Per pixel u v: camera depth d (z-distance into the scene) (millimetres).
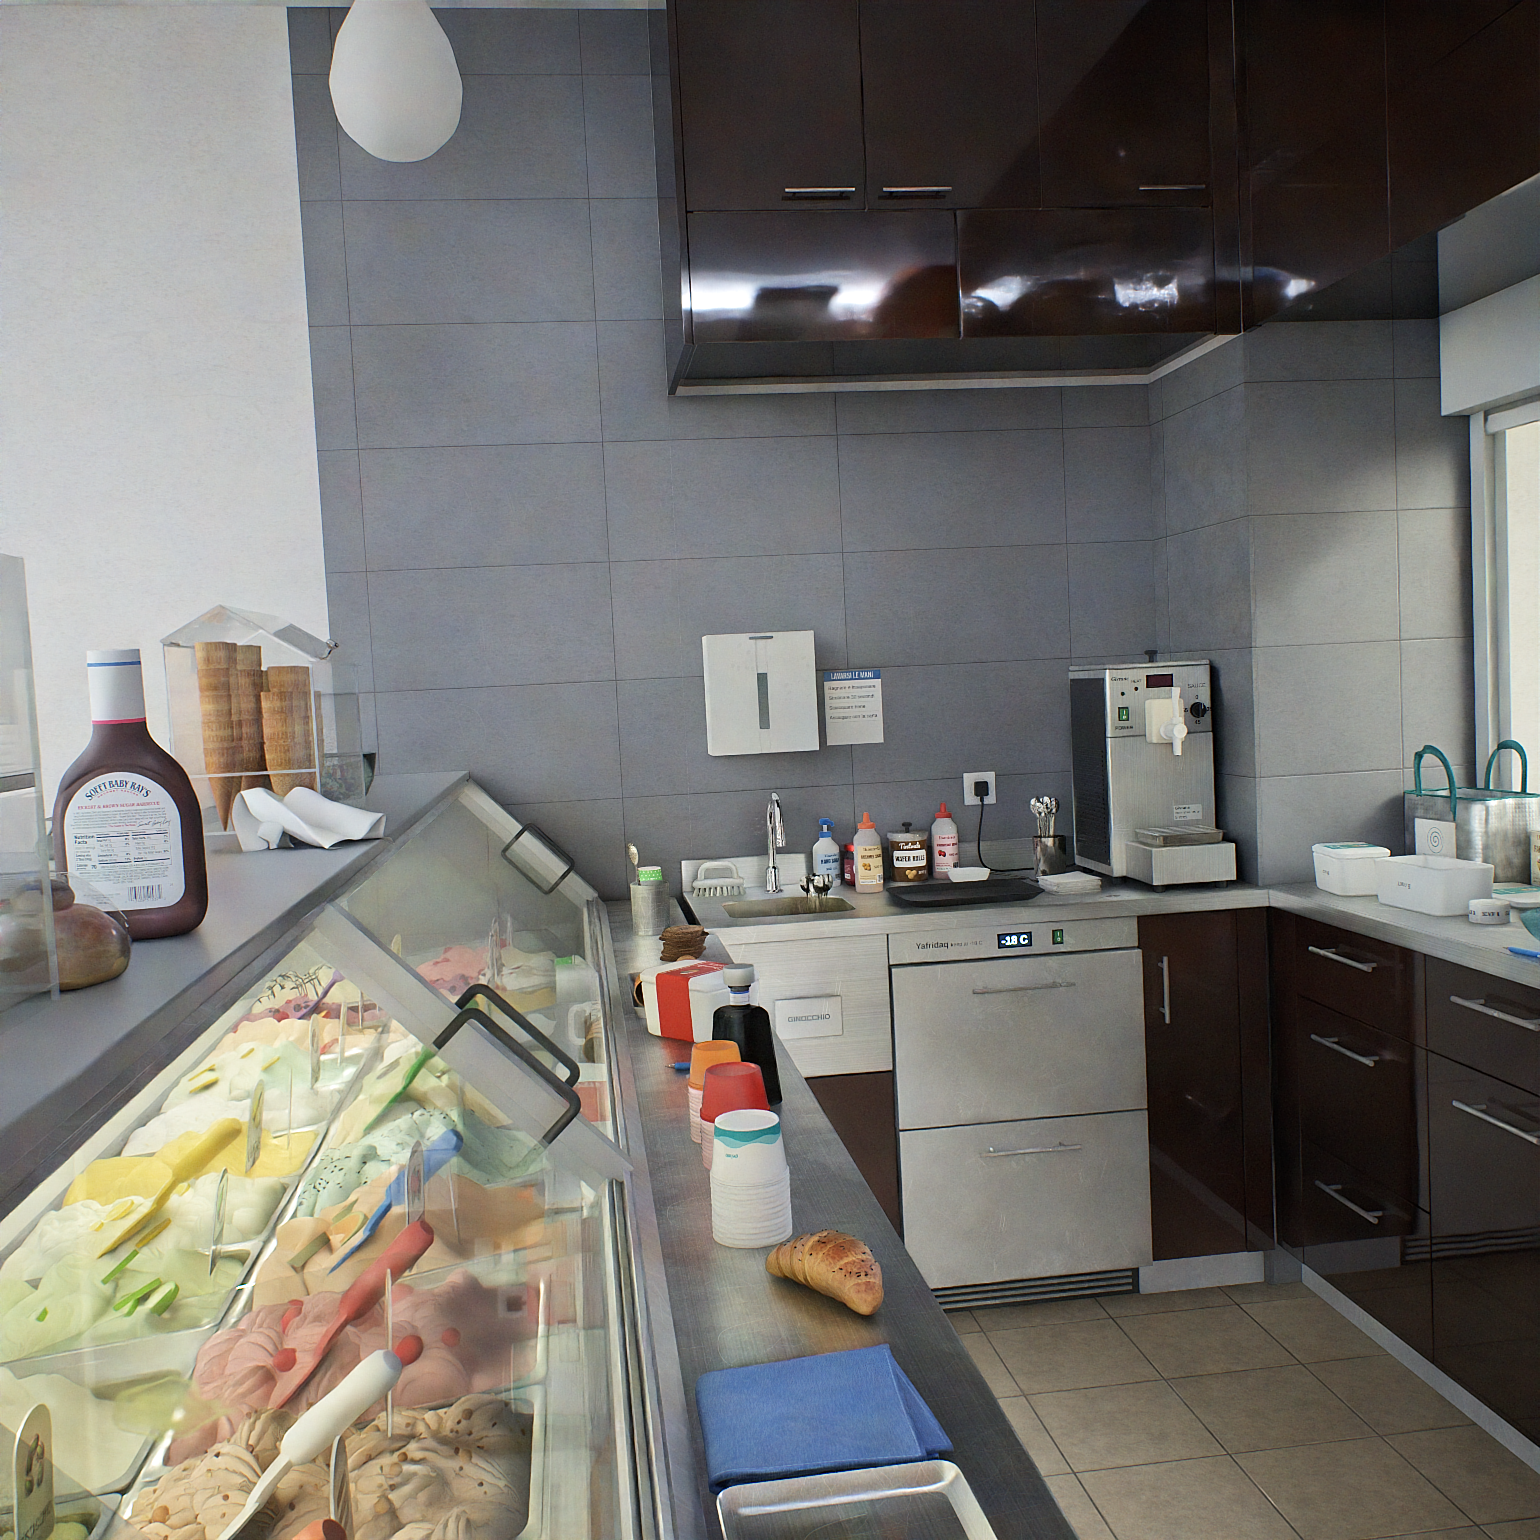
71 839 1180
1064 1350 3185
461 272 3630
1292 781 3398
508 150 3628
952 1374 1130
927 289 3223
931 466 3806
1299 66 3003
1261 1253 3480
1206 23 3276
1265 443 3344
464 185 3619
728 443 3737
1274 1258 3460
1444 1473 2637
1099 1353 3163
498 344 3651
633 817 3760
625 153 3664
